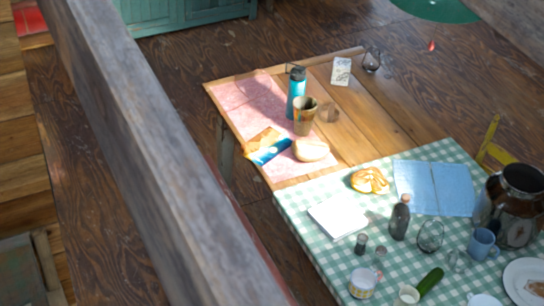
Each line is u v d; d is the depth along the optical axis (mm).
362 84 3183
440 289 2348
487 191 2416
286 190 2647
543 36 941
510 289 2345
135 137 575
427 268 2411
